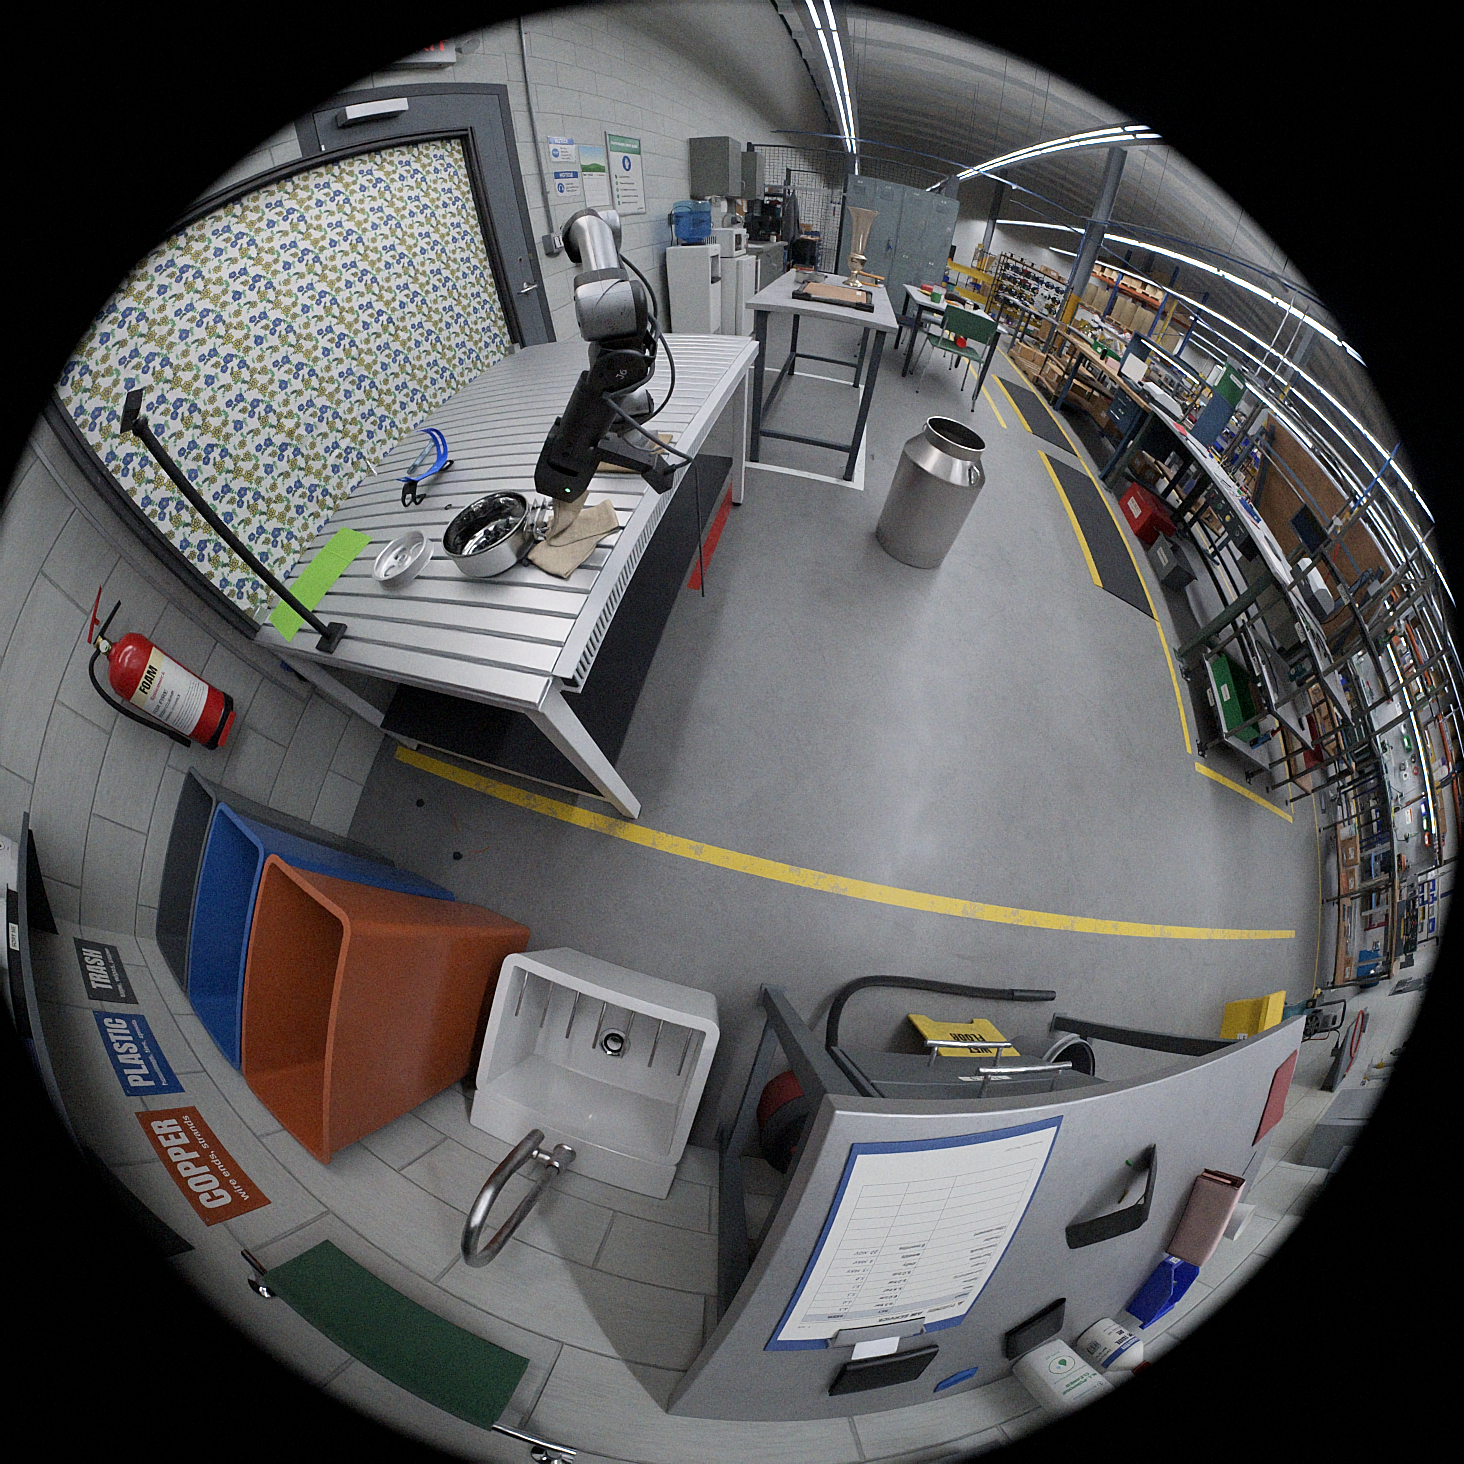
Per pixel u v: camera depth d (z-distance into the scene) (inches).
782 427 79.56
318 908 22.47
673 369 19.09
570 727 26.14
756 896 46.17
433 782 51.26
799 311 42.12
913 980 40.96
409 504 28.12
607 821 49.38
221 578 19.00
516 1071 32.92
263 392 14.22
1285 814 42.97
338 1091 14.10
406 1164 16.52
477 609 22.99
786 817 49.30
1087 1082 13.07
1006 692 54.95
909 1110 9.82
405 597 24.09
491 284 31.18
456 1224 13.06
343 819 47.38
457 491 28.09
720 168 47.07
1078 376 86.46
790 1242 7.72
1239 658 60.31
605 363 13.13
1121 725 52.87
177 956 15.18
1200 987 34.61
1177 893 41.80
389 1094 19.10
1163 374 109.15
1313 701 45.50
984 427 86.69
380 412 29.14
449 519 26.66
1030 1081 14.91
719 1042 40.29
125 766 13.00
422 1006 24.38
